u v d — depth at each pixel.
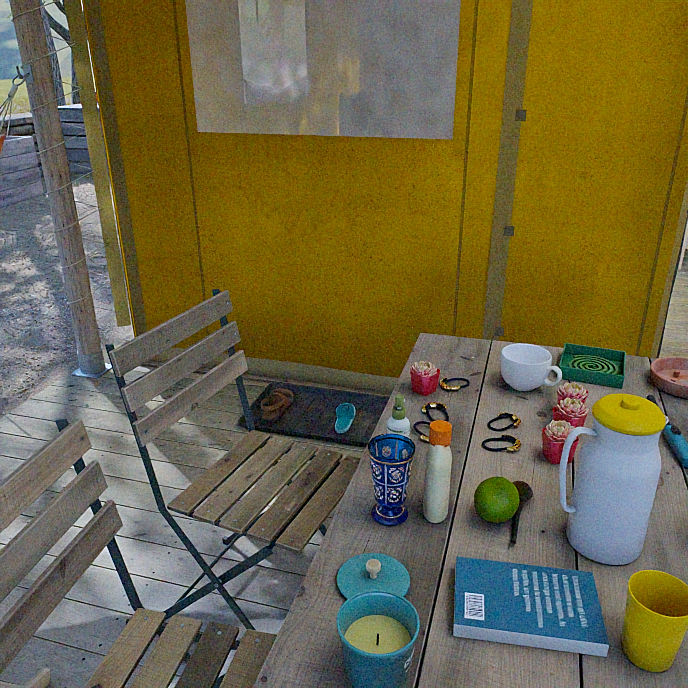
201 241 2.950
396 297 2.783
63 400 2.956
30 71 2.613
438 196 2.562
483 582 0.900
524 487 1.078
